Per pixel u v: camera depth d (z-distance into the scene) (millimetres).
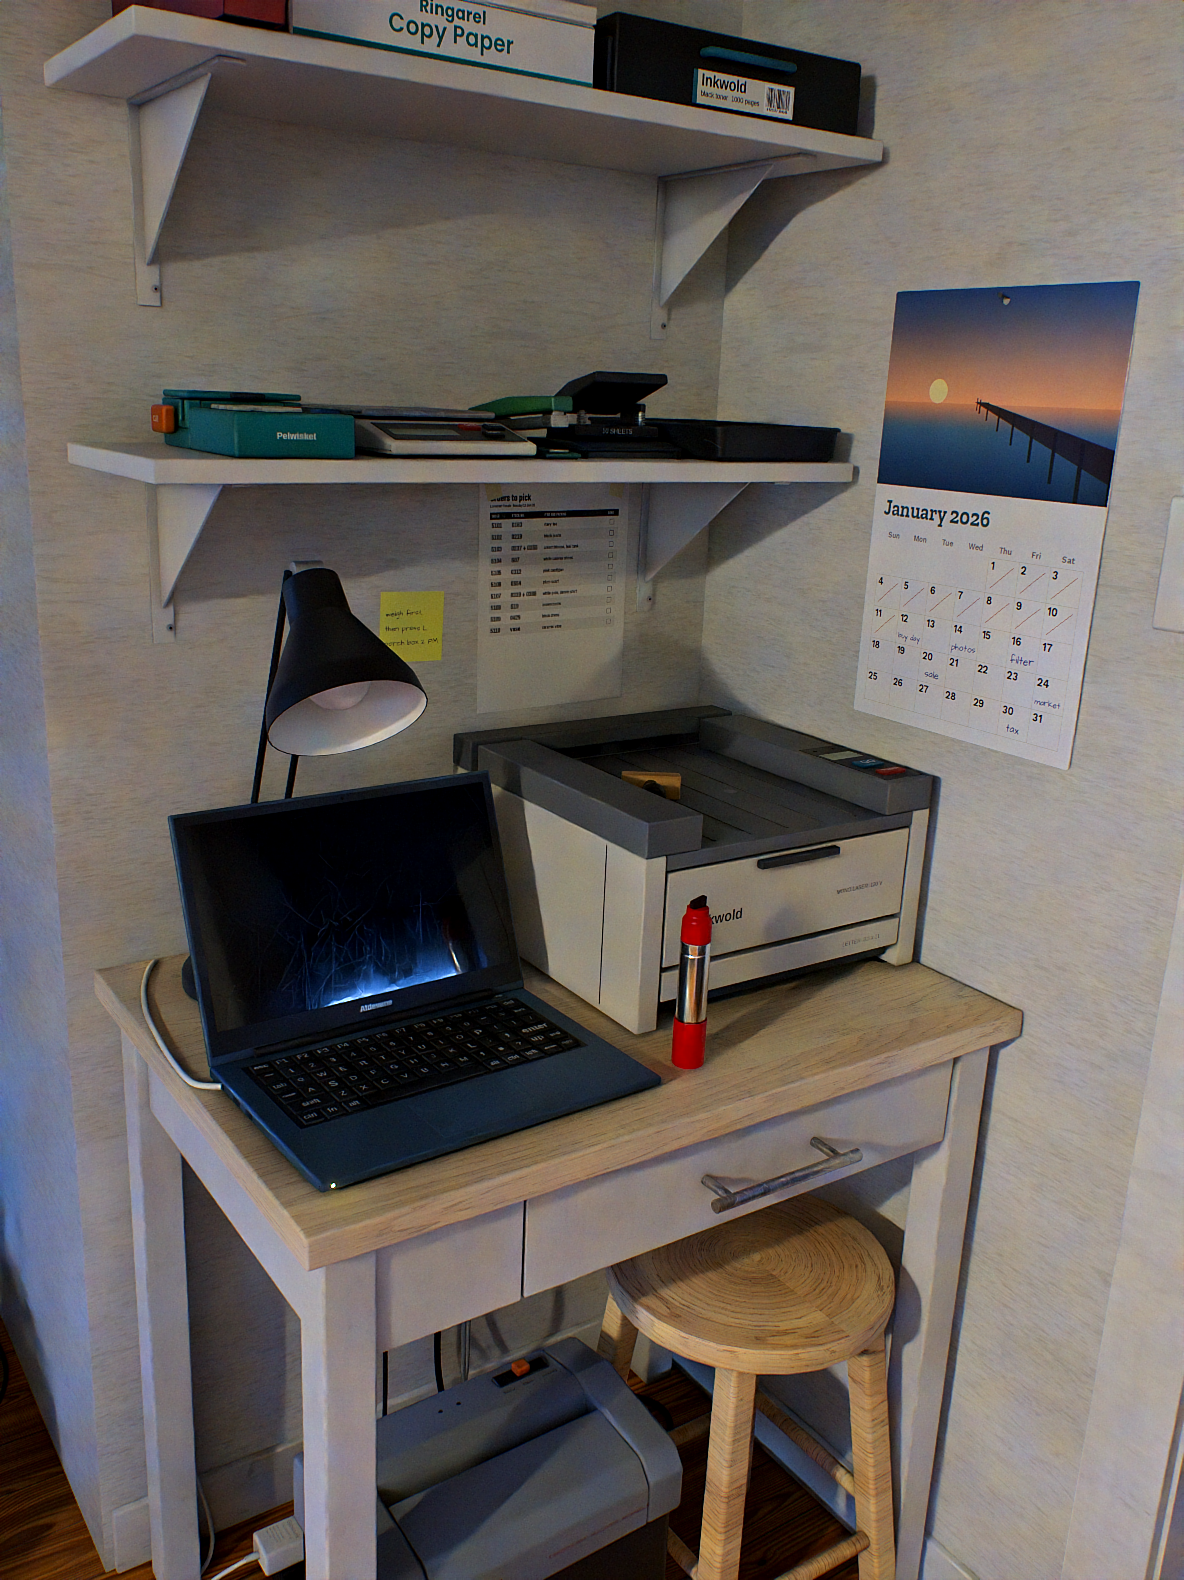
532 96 1153
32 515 1256
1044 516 1282
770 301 1553
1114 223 1191
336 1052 1206
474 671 1557
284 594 1144
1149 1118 1255
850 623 1512
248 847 1206
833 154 1343
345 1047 1211
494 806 1352
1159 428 1180
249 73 1088
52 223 1204
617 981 1292
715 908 1291
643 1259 1440
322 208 1330
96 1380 1521
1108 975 1292
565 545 1580
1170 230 1150
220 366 1315
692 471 1344
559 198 1466
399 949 1279
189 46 1007
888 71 1374
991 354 1310
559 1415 1354
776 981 1421
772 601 1612
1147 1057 1268
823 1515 1716
